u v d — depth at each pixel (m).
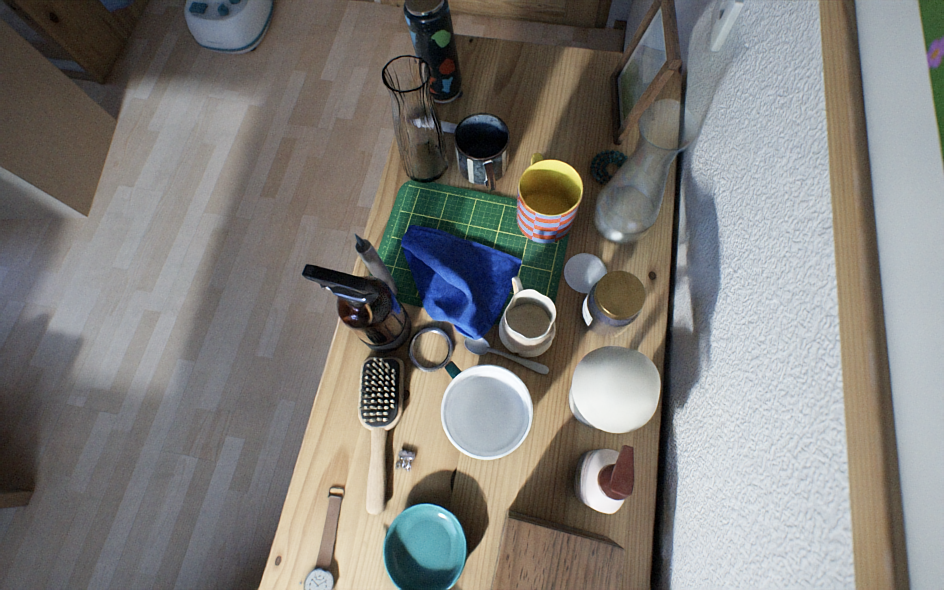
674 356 0.711
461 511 0.653
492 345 0.729
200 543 1.451
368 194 1.840
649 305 0.741
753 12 0.621
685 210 0.774
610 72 0.896
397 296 0.758
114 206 1.862
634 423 0.538
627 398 0.504
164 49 2.126
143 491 1.507
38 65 1.656
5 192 1.675
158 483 1.513
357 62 2.063
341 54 2.081
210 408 1.587
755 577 0.407
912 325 0.269
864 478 0.272
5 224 1.852
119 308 1.718
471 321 0.714
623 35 2.008
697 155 0.758
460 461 0.674
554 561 0.550
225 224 1.818
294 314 1.687
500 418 0.687
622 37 2.018
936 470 0.239
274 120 1.974
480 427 0.684
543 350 0.700
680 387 0.664
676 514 0.604
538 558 0.551
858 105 0.342
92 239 1.816
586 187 0.815
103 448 1.555
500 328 0.711
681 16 1.029
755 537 0.417
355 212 1.816
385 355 0.729
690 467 0.584
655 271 0.760
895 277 0.287
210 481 1.510
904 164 0.295
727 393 0.516
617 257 0.770
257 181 1.878
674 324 0.735
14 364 1.661
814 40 0.455
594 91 0.882
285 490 1.493
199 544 1.450
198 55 2.107
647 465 0.664
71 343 1.680
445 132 0.863
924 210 0.273
